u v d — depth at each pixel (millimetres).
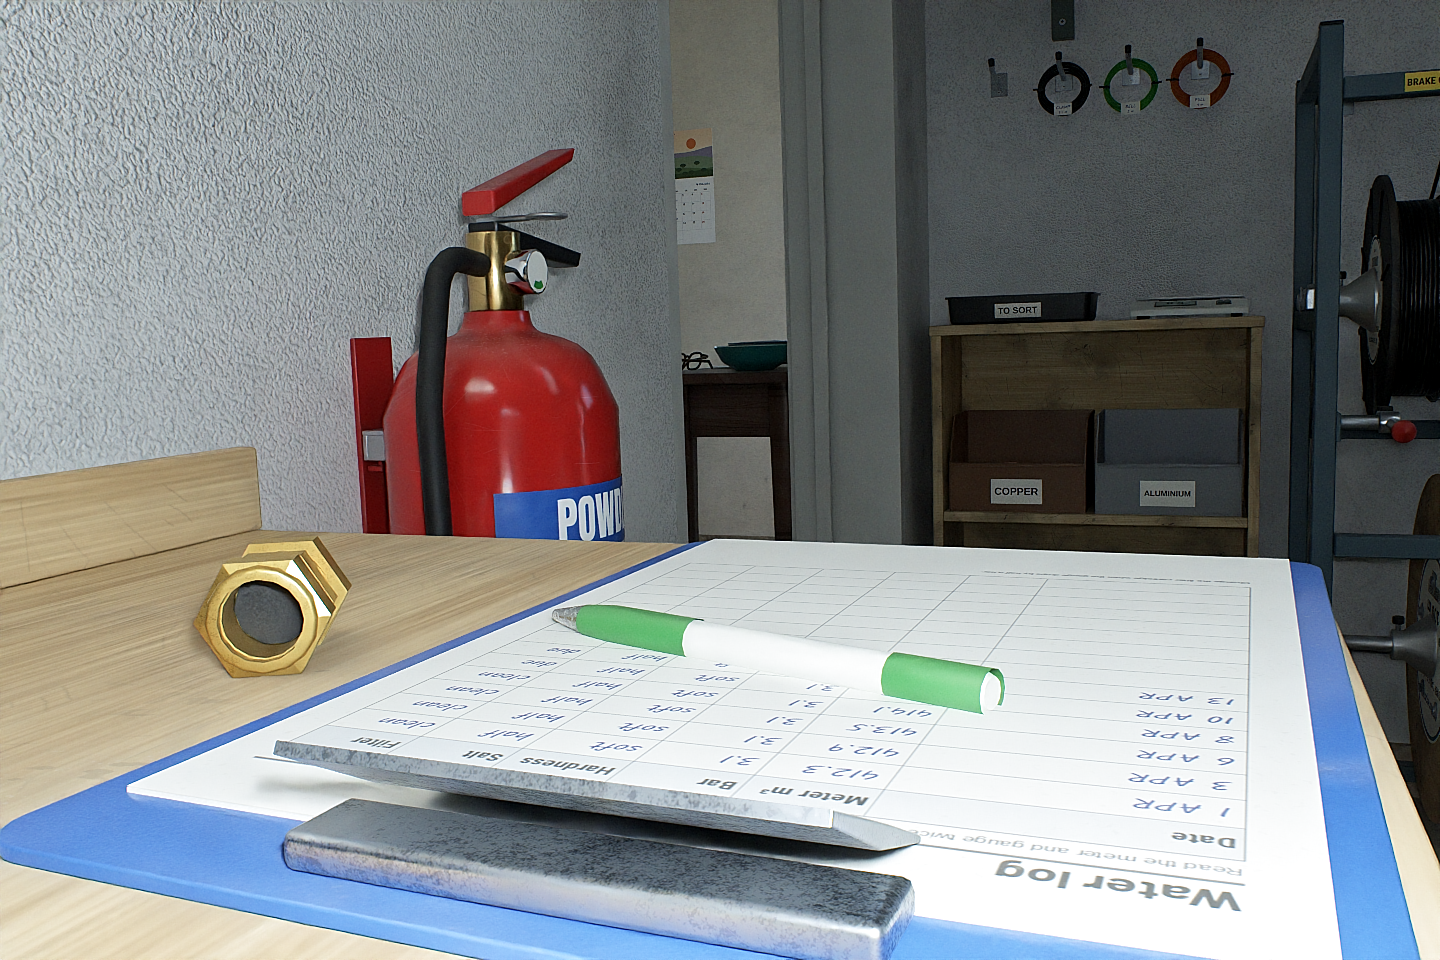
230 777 244
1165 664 301
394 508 757
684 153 4734
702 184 4724
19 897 203
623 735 262
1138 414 2332
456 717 278
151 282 648
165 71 654
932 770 235
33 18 578
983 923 177
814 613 367
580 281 1098
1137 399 2339
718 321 4776
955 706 271
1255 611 350
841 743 252
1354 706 267
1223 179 2271
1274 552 2320
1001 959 167
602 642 341
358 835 199
